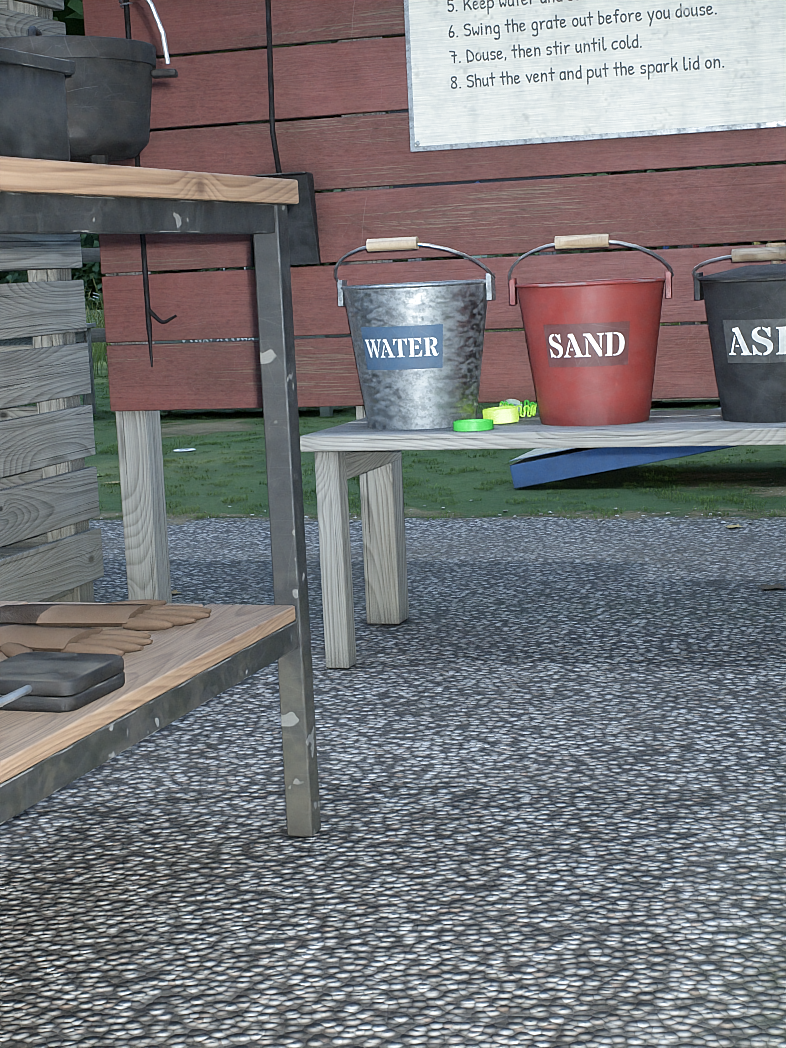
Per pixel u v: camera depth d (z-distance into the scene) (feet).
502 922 6.503
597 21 10.873
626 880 6.876
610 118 10.933
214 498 19.160
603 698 9.709
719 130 10.748
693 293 10.948
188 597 13.334
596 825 7.556
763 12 10.572
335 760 8.743
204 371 12.010
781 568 13.352
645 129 10.879
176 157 11.849
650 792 7.981
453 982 5.983
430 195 11.362
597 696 9.759
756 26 10.595
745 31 10.619
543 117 11.057
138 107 6.790
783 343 9.830
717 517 16.036
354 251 10.496
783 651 10.625
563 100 11.004
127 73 6.696
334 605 10.654
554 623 11.754
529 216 11.188
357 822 7.753
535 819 7.676
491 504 17.648
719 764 8.362
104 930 6.614
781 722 9.046
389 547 11.859
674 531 15.355
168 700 6.261
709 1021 5.586
